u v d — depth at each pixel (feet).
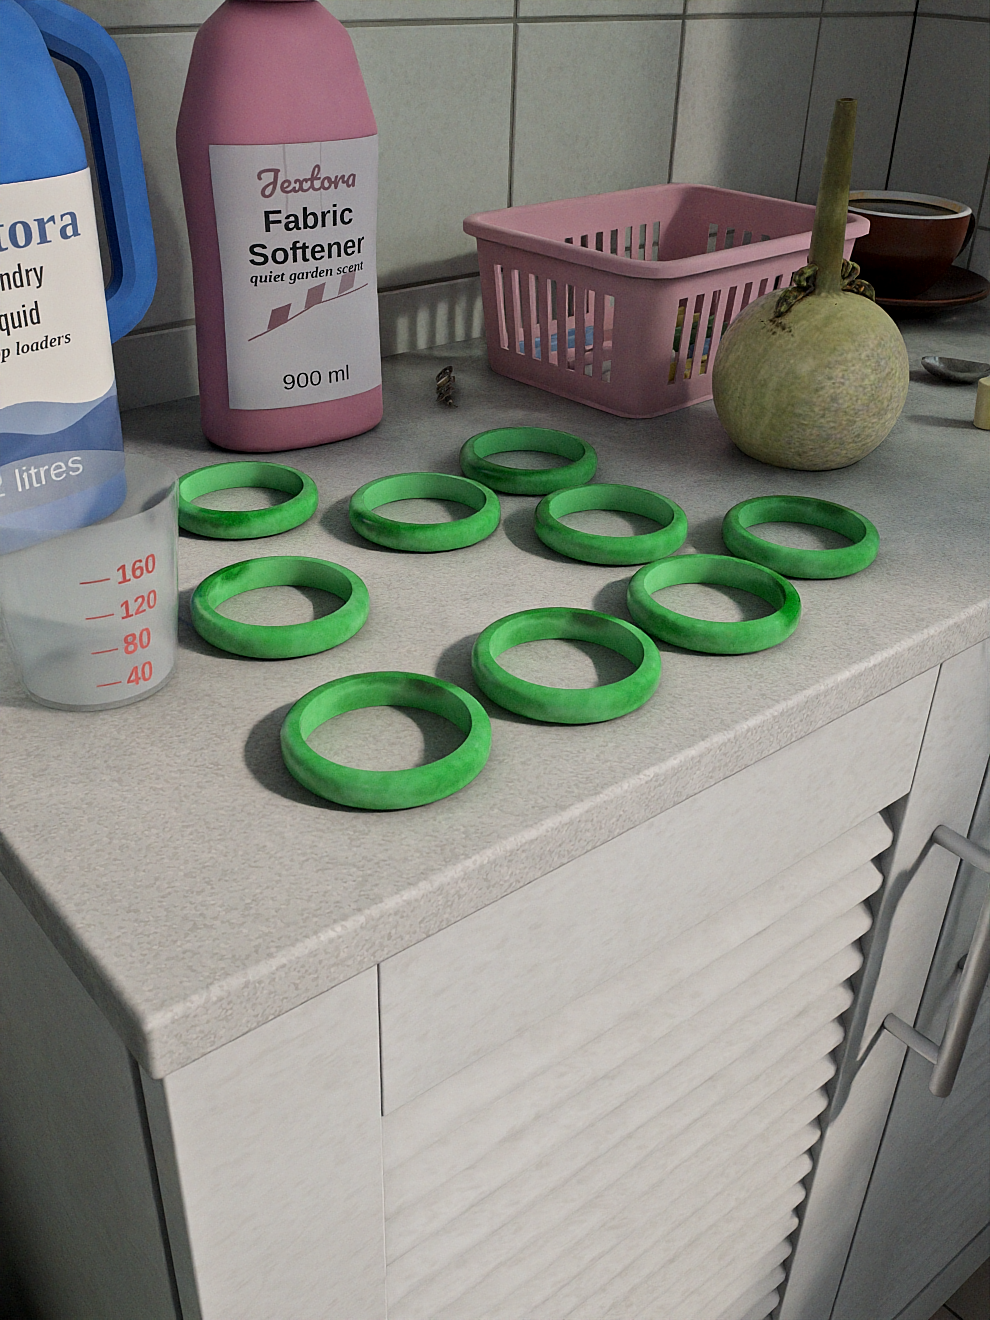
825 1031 2.101
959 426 2.335
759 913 1.737
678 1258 2.103
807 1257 2.490
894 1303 3.159
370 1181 1.364
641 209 2.738
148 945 1.102
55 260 1.639
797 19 2.992
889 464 2.156
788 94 3.077
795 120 3.132
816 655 1.578
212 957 1.092
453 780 1.283
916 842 1.958
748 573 1.710
